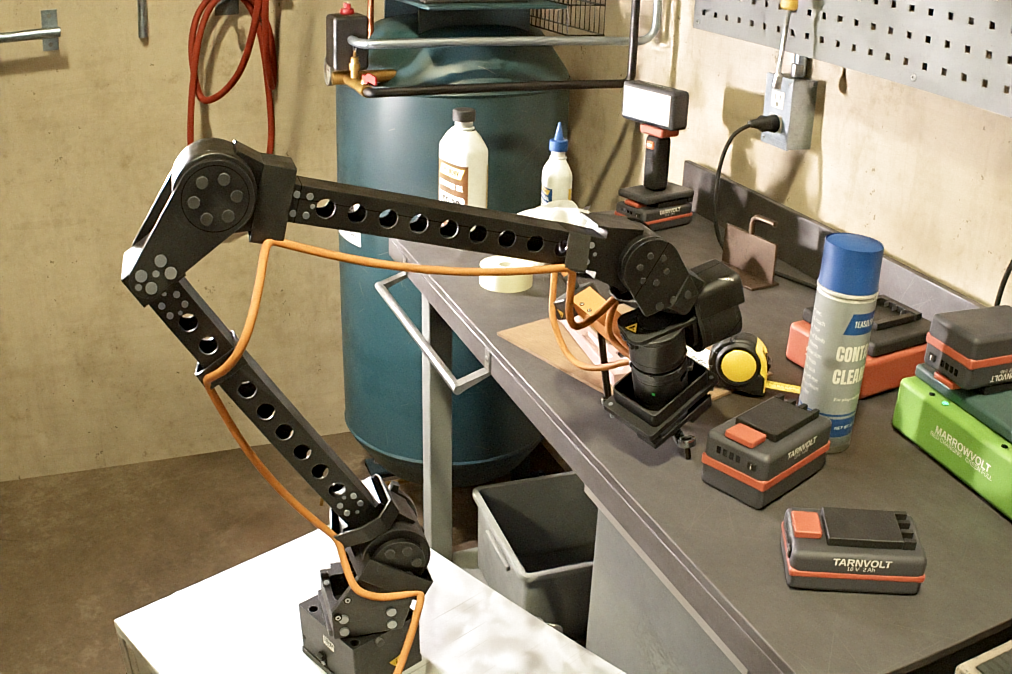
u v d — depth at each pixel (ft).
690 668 3.239
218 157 2.421
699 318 3.131
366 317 7.037
